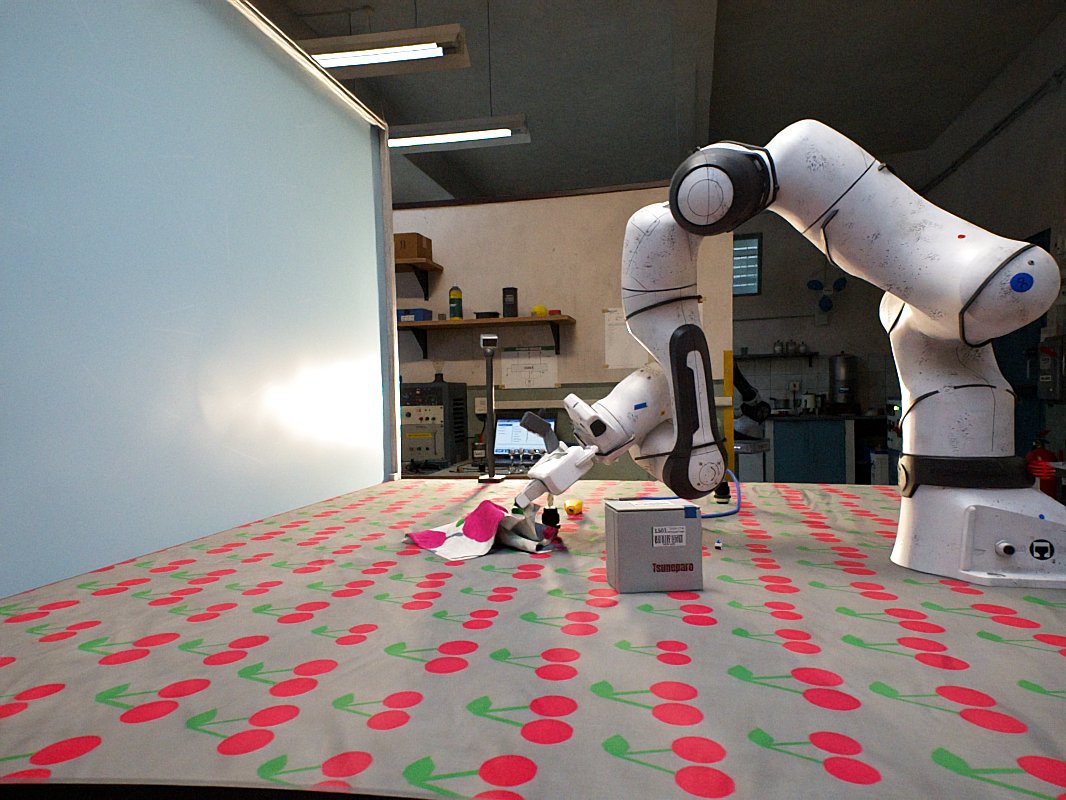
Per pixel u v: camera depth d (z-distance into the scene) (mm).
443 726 528
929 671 633
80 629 802
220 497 1320
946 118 6733
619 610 784
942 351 990
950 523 932
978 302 865
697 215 950
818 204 947
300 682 619
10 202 969
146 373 1159
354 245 1831
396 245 3664
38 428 991
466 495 1680
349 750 502
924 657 664
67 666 696
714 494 1506
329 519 1406
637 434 1127
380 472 1952
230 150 1376
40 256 1002
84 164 1073
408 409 3595
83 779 495
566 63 5193
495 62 5154
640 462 1179
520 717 538
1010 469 928
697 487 1084
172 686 630
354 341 1817
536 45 4933
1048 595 866
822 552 1057
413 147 4571
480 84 5490
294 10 4541
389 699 576
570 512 1380
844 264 980
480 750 493
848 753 494
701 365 1062
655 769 468
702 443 1076
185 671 661
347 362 1779
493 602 821
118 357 1110
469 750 494
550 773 464
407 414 3580
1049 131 5092
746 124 6491
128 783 484
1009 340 5546
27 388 978
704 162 933
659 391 1116
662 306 1060
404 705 565
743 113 6240
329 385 1692
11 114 980
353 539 1203
